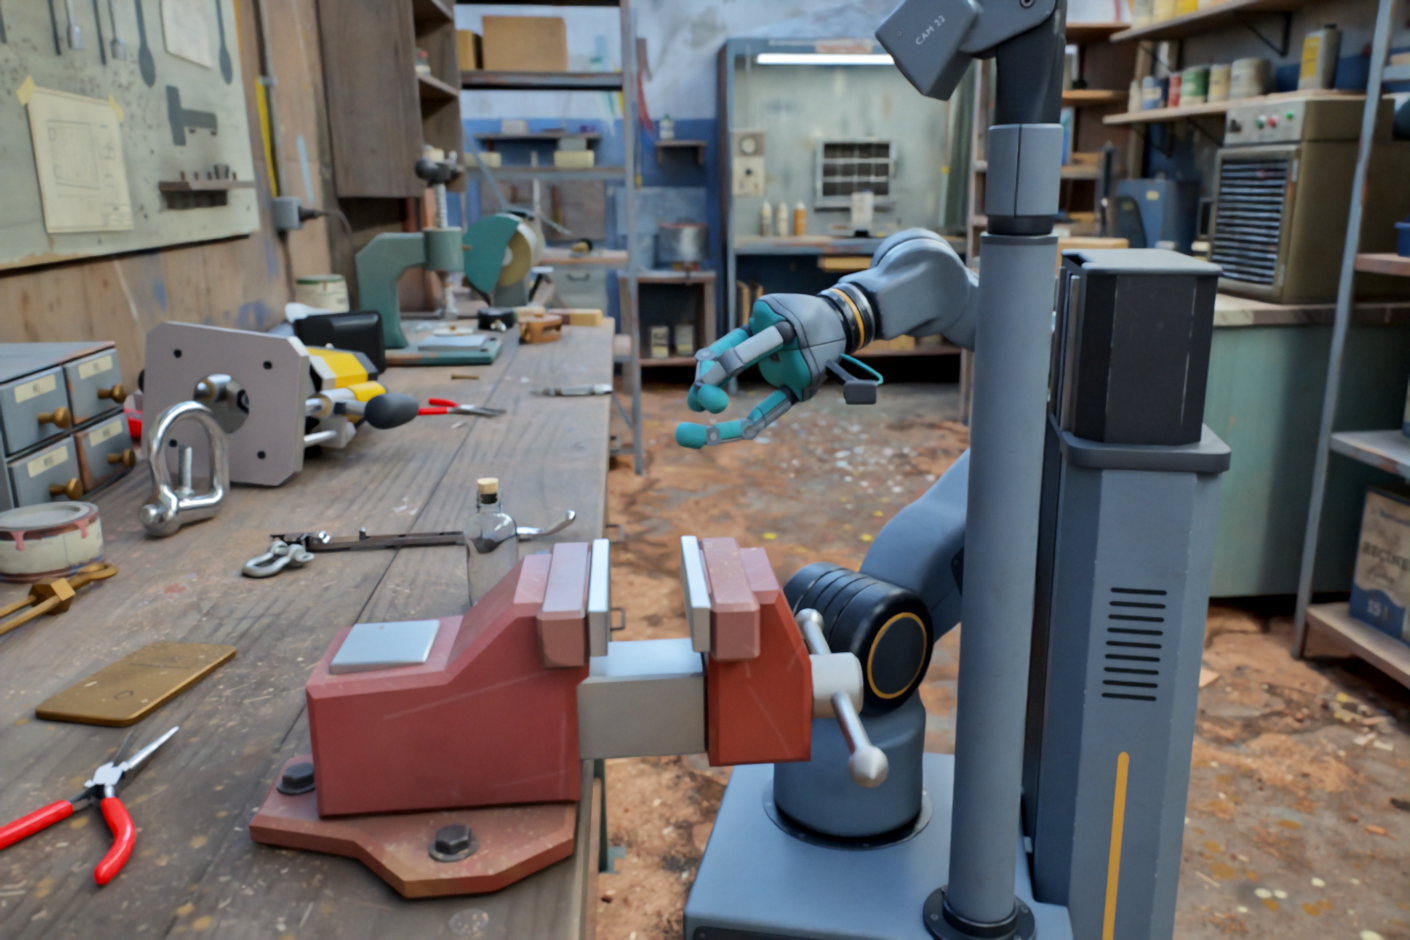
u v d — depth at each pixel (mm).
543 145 6439
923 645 1005
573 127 6431
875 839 1008
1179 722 875
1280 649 2849
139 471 1263
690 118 6484
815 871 963
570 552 596
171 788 607
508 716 538
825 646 634
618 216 6540
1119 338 816
